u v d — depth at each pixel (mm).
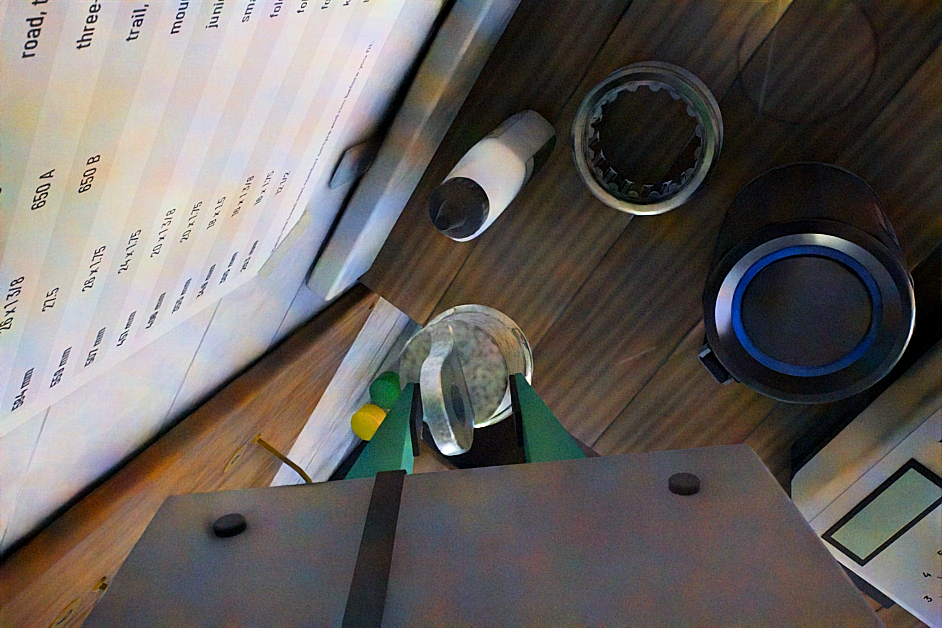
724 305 371
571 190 496
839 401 480
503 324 315
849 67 425
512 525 152
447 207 392
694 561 137
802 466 474
